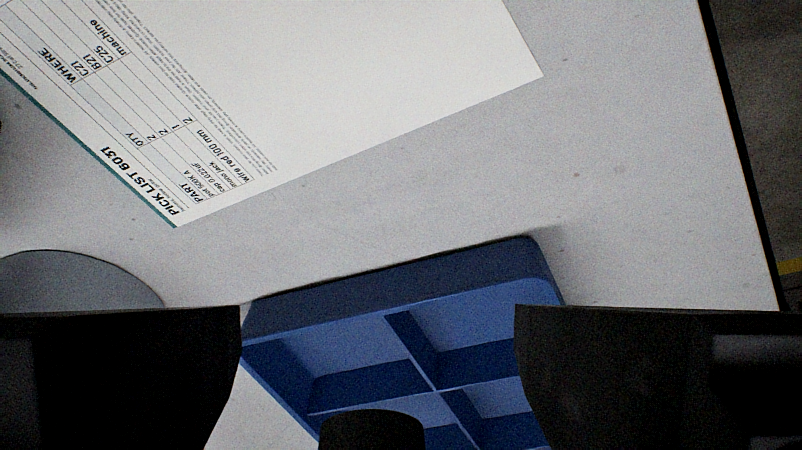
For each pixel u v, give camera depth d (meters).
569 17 0.331
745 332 0.089
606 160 0.386
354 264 0.452
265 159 0.396
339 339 0.498
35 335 0.089
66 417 0.098
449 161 0.392
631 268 0.442
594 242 0.428
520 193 0.405
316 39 0.344
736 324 0.091
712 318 0.093
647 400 0.106
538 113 0.368
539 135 0.377
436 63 0.350
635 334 0.109
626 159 0.385
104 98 0.373
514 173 0.395
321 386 0.523
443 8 0.330
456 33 0.338
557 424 0.140
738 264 0.435
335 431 0.072
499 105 0.366
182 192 0.416
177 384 0.131
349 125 0.377
